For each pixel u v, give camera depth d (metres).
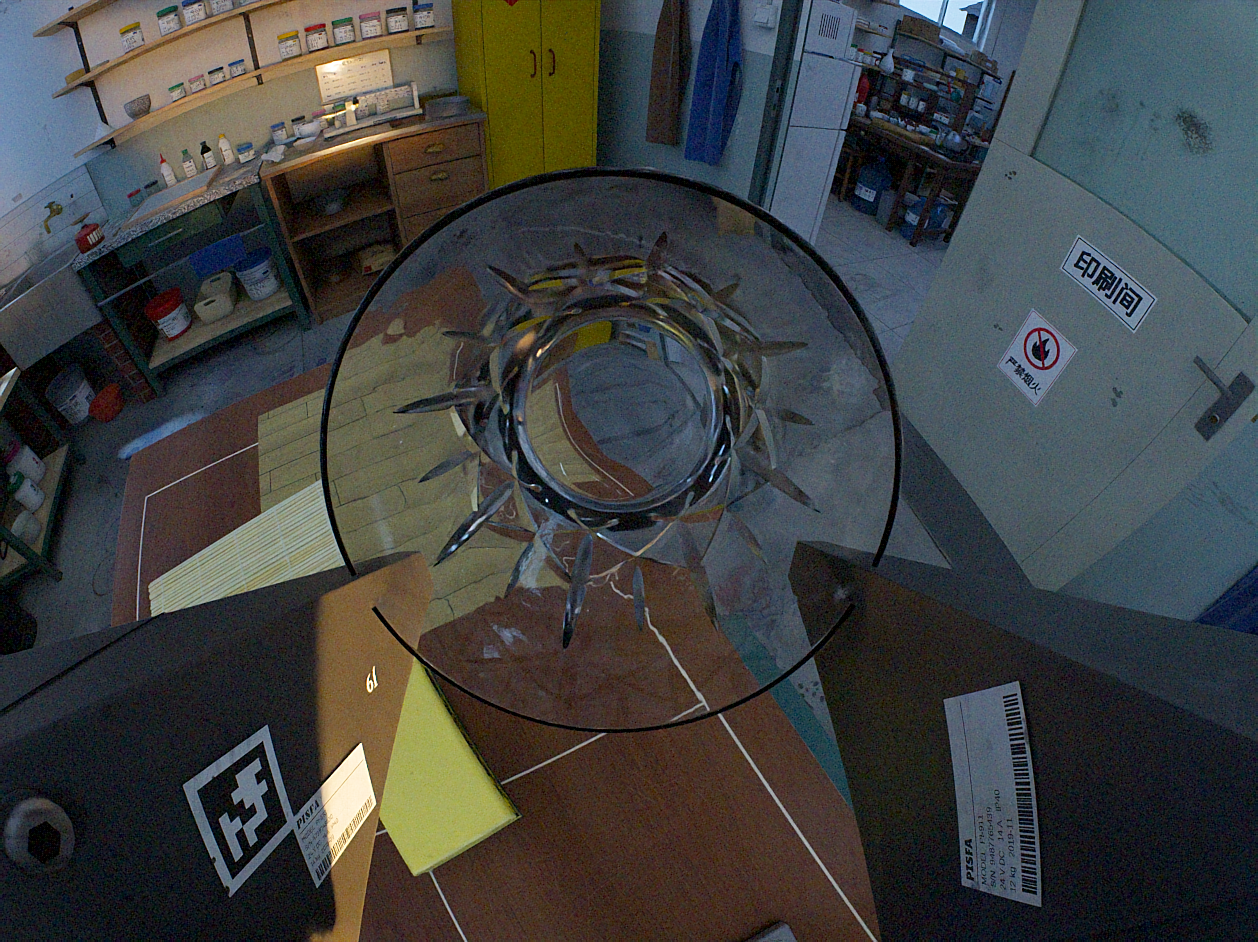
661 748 0.327
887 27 2.594
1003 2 2.578
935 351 1.261
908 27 2.500
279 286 1.942
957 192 3.690
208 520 0.417
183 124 1.340
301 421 0.506
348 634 0.063
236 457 0.470
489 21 1.488
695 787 0.309
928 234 2.962
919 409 1.387
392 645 0.077
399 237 2.062
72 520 1.286
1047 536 1.011
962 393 1.206
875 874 0.051
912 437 1.446
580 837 0.284
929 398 1.335
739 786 0.309
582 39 1.725
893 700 0.055
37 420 1.371
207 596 0.357
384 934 0.224
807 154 1.866
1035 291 0.884
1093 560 0.874
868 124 2.753
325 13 1.353
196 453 0.471
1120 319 0.689
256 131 1.594
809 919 0.244
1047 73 0.599
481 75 1.672
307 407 0.520
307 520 0.416
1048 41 0.550
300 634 0.051
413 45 1.693
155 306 1.577
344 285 2.105
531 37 1.625
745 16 1.291
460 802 0.261
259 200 1.468
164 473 0.450
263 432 0.493
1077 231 0.719
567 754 0.321
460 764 0.276
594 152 2.240
